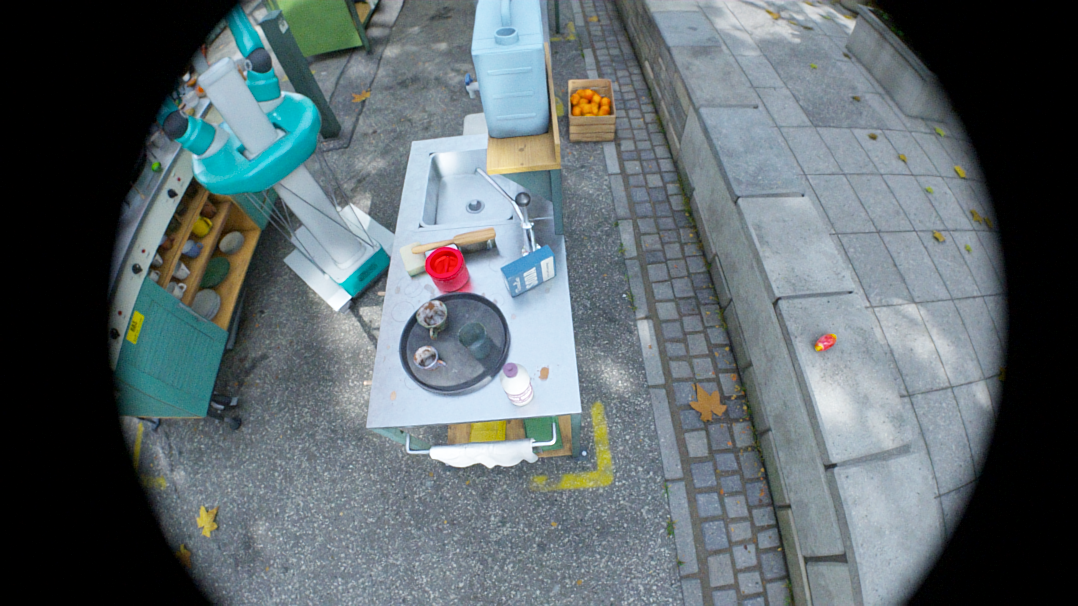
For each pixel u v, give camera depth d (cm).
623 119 270.8
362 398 183.2
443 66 316.1
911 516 104.6
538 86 90.6
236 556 149.7
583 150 256.6
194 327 153.5
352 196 247.0
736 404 174.8
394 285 116.1
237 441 174.5
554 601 142.0
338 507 160.3
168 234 153.6
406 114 285.7
